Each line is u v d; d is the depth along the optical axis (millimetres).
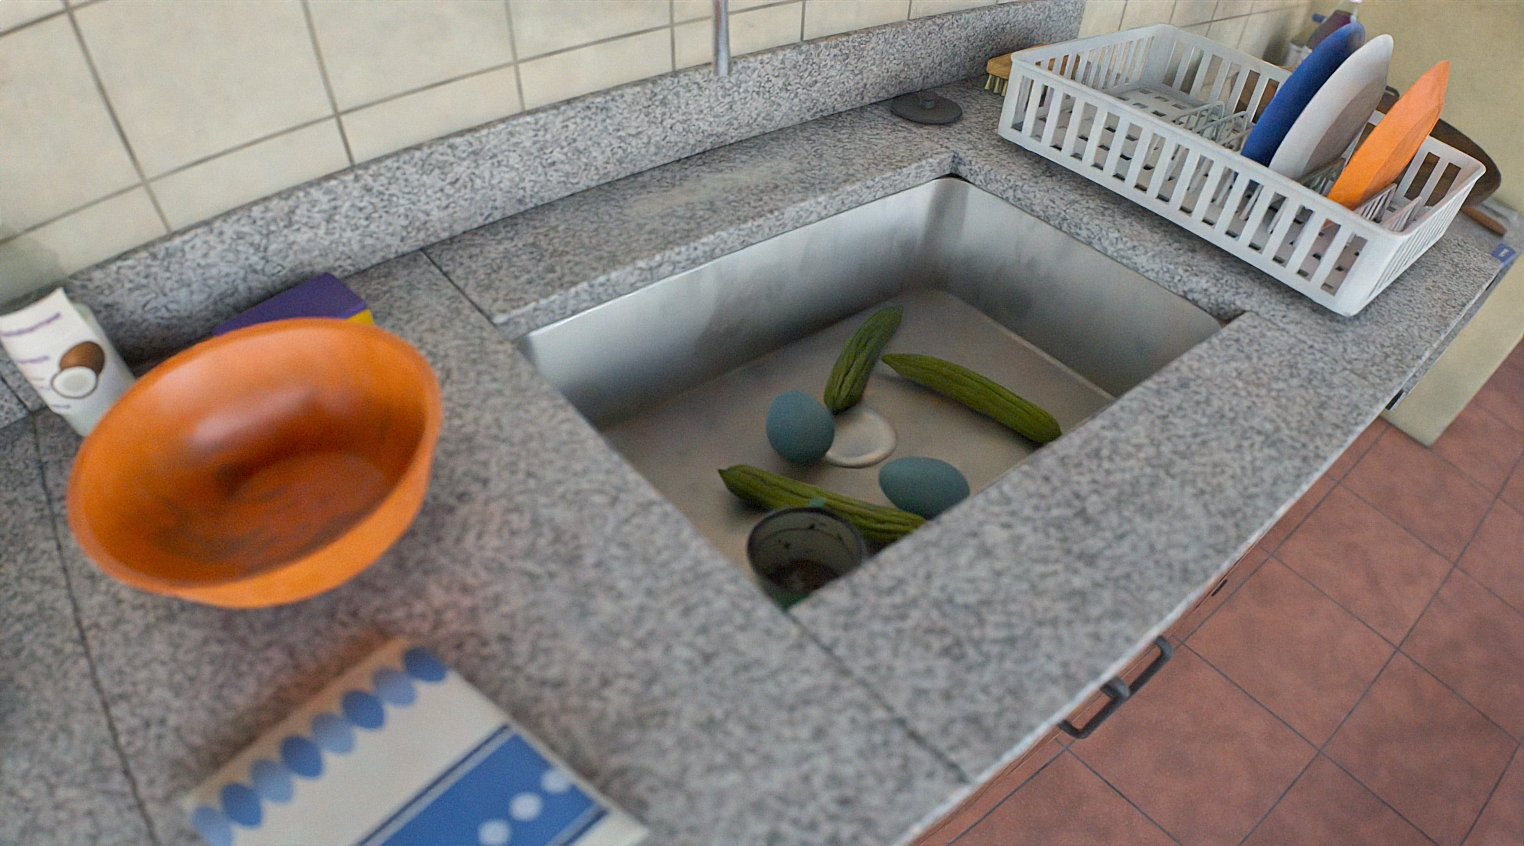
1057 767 1276
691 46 750
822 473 793
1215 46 901
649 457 799
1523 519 1657
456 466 538
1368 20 1419
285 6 505
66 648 422
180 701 408
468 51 621
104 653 423
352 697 400
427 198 677
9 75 409
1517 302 1475
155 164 519
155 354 601
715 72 667
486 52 631
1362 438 1822
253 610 453
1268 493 545
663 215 750
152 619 443
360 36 557
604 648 452
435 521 507
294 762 372
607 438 814
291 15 513
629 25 694
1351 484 1719
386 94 603
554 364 716
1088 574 497
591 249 710
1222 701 1356
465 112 658
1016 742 421
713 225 741
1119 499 538
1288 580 1537
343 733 386
